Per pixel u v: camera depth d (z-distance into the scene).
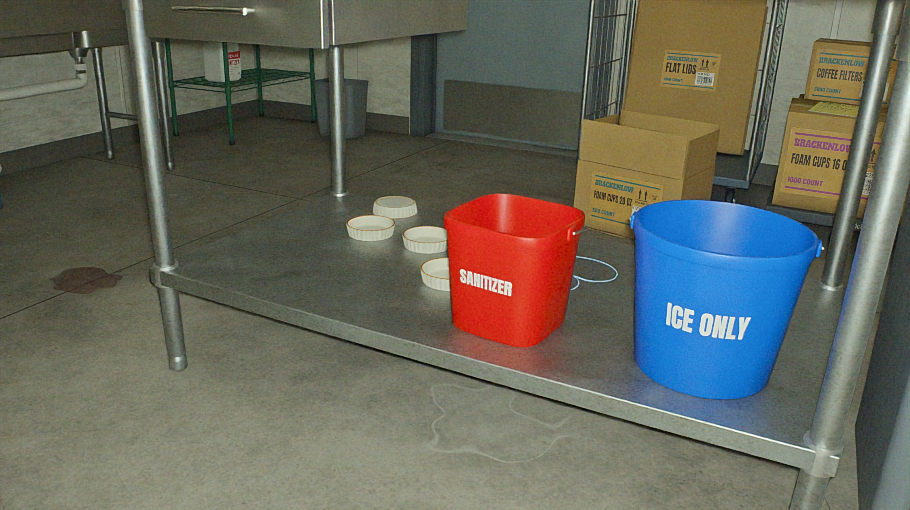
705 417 1.066
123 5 1.337
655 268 1.089
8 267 2.164
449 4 1.469
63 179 3.086
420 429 1.453
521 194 3.035
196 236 2.462
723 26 3.030
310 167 3.362
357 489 1.277
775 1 2.498
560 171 3.413
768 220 1.203
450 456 1.374
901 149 0.832
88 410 1.474
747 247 1.237
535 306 1.224
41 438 1.378
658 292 1.096
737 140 3.075
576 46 3.607
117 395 1.531
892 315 1.259
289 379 1.617
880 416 1.200
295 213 1.914
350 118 3.897
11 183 3.013
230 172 3.248
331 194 2.078
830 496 1.280
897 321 1.199
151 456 1.342
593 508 1.245
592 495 1.277
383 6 1.258
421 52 3.891
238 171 3.267
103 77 3.295
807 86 2.731
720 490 1.294
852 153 1.434
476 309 1.270
